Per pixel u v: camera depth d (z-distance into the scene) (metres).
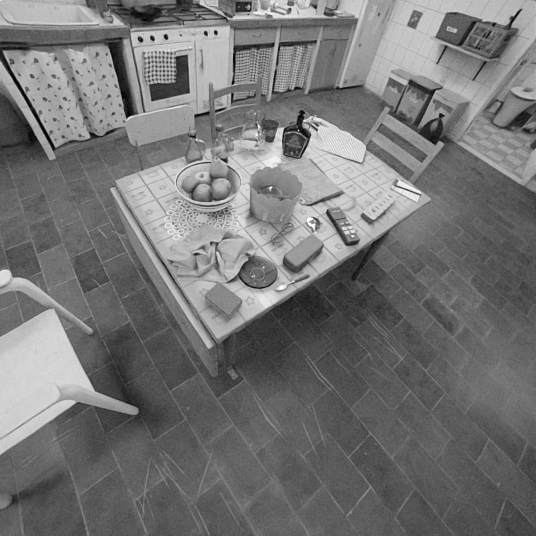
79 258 1.715
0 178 2.032
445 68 3.083
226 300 0.823
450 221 2.401
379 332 1.686
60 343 1.016
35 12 1.871
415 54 3.258
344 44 3.237
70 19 1.982
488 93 2.872
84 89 1.998
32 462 1.107
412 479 1.243
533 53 3.742
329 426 1.350
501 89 4.035
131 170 2.248
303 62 3.146
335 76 3.567
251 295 0.877
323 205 1.154
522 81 3.951
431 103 3.113
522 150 3.567
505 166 3.213
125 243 1.827
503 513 1.215
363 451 1.296
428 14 2.979
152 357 1.439
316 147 1.400
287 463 1.234
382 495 1.195
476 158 3.209
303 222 1.083
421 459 1.297
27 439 1.148
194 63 2.371
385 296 1.844
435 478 1.256
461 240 2.276
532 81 3.761
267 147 1.347
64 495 1.062
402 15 3.172
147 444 1.205
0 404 0.883
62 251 1.728
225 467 1.195
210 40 2.299
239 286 0.889
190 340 1.087
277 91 3.235
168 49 2.106
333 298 1.786
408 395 1.480
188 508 1.090
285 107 3.209
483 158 3.243
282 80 3.122
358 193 1.232
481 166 3.112
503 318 1.861
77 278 1.635
